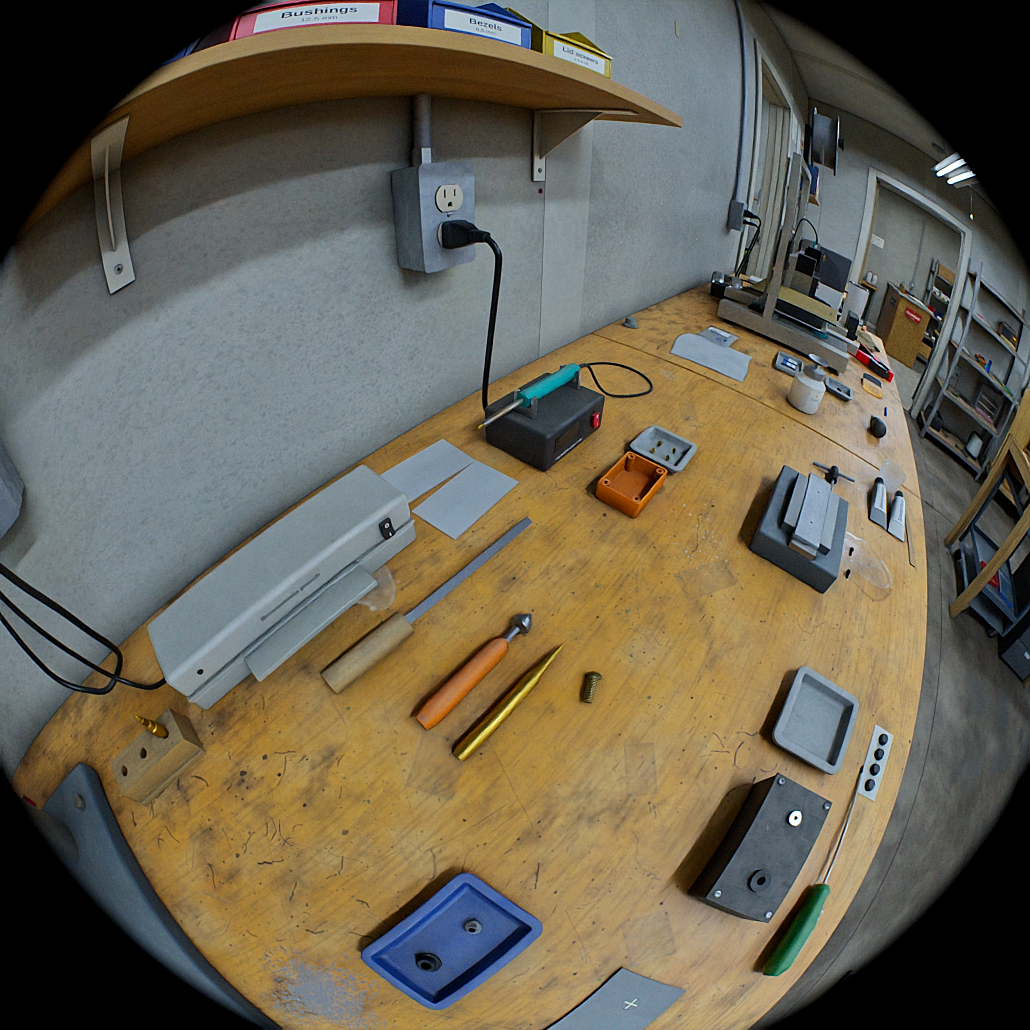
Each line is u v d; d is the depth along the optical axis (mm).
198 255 216
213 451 320
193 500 321
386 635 303
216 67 56
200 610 262
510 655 316
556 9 229
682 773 245
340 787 236
